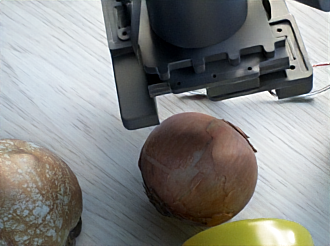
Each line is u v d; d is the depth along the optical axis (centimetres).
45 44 61.7
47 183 50.4
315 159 59.3
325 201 57.8
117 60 50.8
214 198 50.6
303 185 58.2
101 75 60.9
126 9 52.4
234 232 47.1
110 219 55.6
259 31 47.5
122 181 57.0
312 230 56.7
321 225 56.9
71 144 58.0
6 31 61.9
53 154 53.5
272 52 46.6
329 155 59.6
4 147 51.9
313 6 39.0
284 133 60.1
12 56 60.9
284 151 59.4
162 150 51.1
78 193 52.7
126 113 48.2
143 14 49.5
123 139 58.6
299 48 48.8
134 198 56.5
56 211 50.3
